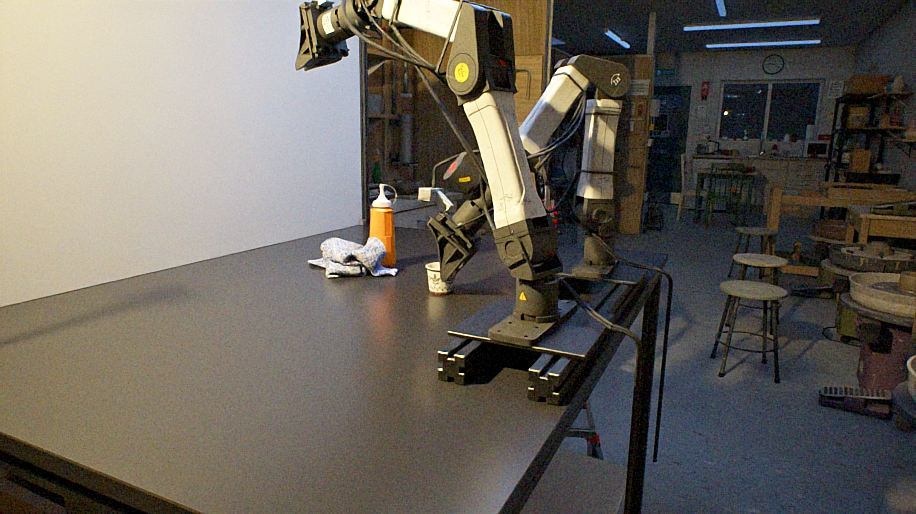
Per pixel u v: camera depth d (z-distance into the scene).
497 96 0.838
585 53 10.169
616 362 3.152
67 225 1.124
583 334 0.817
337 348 0.872
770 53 9.234
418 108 3.836
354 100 1.904
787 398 2.758
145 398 0.701
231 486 0.533
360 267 1.302
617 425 2.471
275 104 1.587
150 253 1.291
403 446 0.606
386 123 3.559
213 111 1.405
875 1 5.899
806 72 9.066
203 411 0.672
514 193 0.828
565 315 0.876
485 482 0.547
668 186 10.269
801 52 9.050
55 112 1.084
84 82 1.126
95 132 1.155
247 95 1.496
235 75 1.454
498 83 0.858
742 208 9.319
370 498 0.520
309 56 1.099
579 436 2.139
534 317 0.835
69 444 0.597
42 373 0.765
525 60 3.450
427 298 1.140
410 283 1.249
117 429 0.628
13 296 1.052
